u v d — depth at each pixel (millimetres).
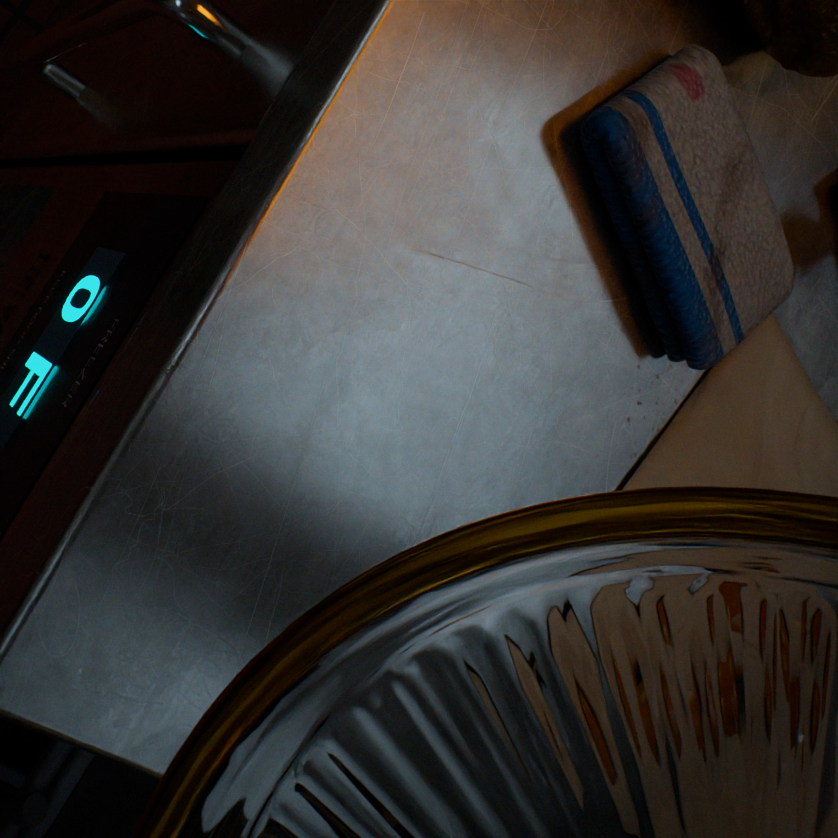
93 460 290
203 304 297
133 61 590
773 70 413
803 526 70
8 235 583
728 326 370
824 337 431
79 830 765
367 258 322
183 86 471
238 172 335
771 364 413
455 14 337
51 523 288
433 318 334
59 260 482
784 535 70
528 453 355
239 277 301
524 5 351
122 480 285
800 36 380
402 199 328
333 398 317
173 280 324
